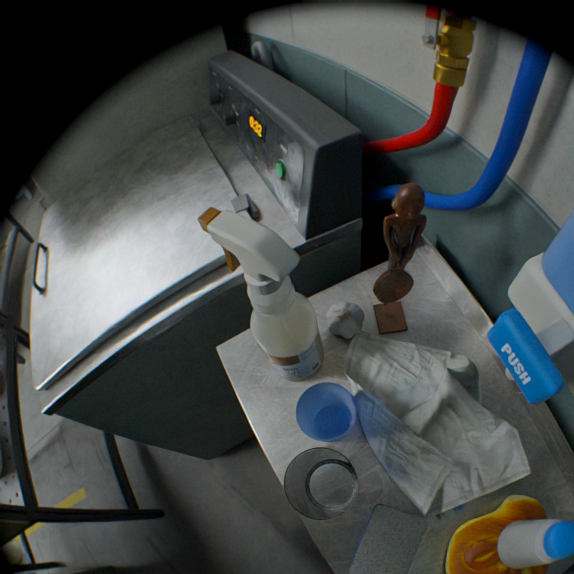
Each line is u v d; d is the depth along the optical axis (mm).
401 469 437
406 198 273
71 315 473
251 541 1241
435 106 267
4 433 546
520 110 190
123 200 551
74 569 1142
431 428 446
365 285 517
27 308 1569
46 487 1255
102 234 525
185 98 644
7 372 600
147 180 565
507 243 375
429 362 483
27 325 1529
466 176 364
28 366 1446
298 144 389
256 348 490
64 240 532
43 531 1182
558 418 451
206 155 576
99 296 481
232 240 233
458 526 423
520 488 435
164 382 647
